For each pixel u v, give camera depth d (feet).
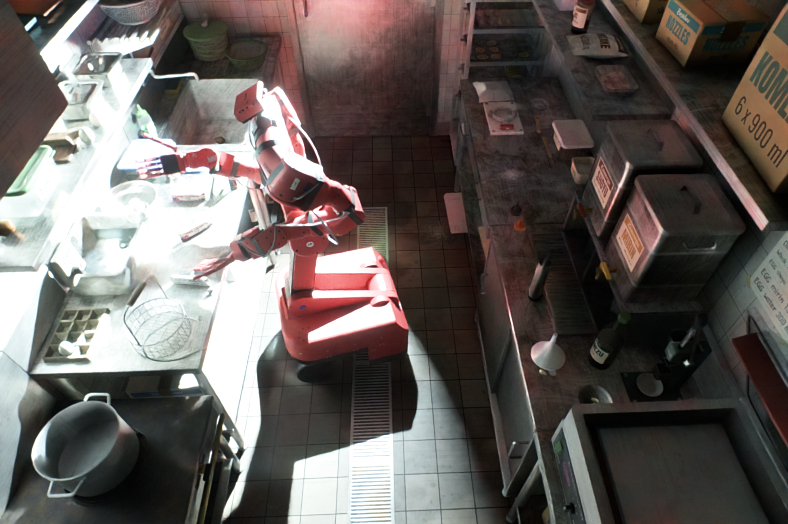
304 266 7.154
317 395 8.252
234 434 7.237
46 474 4.908
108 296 6.280
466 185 10.506
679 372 5.142
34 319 5.701
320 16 10.622
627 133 5.512
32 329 5.664
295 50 11.124
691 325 5.523
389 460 7.573
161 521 5.162
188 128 9.590
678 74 4.391
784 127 3.283
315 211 5.947
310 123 12.508
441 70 11.615
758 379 3.264
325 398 8.217
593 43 6.670
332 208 5.964
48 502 5.281
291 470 7.490
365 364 8.609
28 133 2.764
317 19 10.666
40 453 5.007
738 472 4.266
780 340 4.406
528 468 6.069
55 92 3.000
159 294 6.300
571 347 5.805
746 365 3.344
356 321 7.692
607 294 6.300
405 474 7.448
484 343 8.096
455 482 7.377
